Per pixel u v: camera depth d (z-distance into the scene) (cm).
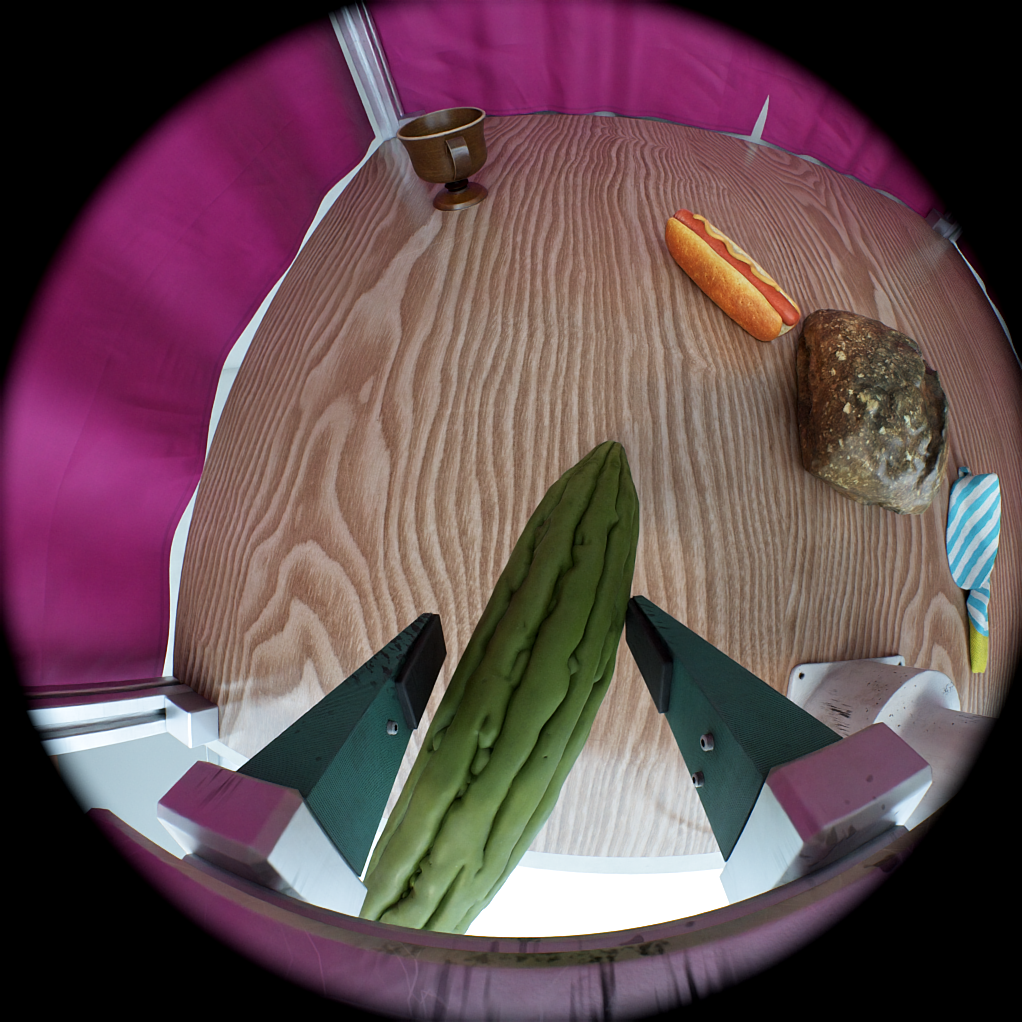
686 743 5.3
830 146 30.4
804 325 22.9
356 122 37.1
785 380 24.9
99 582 18.4
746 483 23.4
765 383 25.0
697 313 27.2
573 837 18.9
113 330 17.3
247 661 24.1
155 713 19.6
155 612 24.2
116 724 15.1
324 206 64.1
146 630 22.8
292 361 30.7
